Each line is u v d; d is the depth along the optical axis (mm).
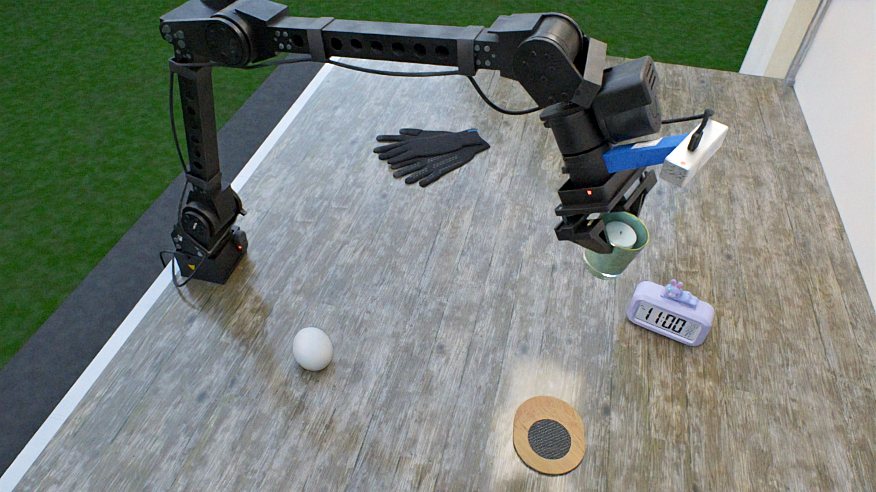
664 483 888
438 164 1418
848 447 936
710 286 1172
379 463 899
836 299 1156
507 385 1001
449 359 1035
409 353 1041
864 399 999
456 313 1107
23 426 1783
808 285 1180
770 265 1217
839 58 1479
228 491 863
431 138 1482
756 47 2313
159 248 2323
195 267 1125
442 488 874
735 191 1385
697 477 896
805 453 927
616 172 668
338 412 957
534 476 890
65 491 857
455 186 1373
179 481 872
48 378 1901
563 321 1100
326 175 1389
